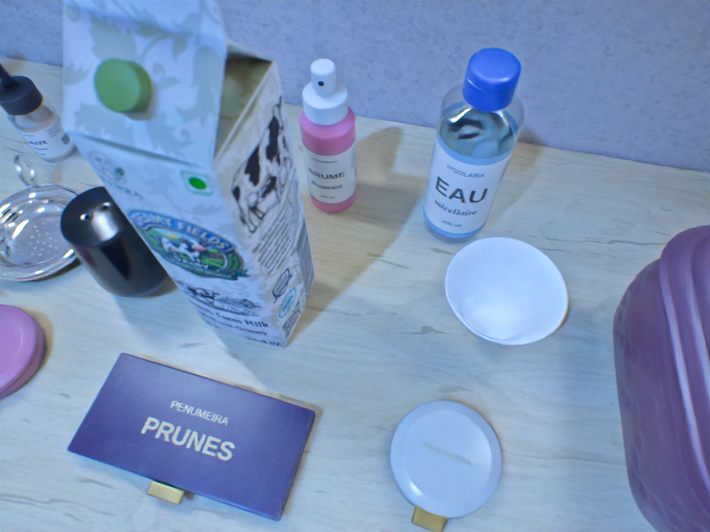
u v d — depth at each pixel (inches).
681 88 16.11
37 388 14.37
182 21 7.08
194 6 6.80
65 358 14.82
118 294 14.74
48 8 18.84
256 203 9.48
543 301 14.14
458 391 14.45
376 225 17.31
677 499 10.81
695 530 10.64
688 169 18.86
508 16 15.30
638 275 13.92
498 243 14.43
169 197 8.60
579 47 15.67
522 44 15.99
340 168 15.57
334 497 13.03
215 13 6.79
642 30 14.80
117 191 9.13
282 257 11.74
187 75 7.35
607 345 15.20
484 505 12.97
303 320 15.51
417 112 19.31
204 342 15.12
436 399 14.33
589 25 15.01
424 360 14.91
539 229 17.29
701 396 10.29
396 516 12.83
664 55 15.30
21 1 18.84
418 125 19.86
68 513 12.78
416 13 15.86
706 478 9.78
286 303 13.33
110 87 7.19
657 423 11.54
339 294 15.97
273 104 9.12
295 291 13.65
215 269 10.69
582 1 14.46
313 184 16.45
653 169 18.69
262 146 8.95
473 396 14.39
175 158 7.85
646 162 19.00
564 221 17.47
